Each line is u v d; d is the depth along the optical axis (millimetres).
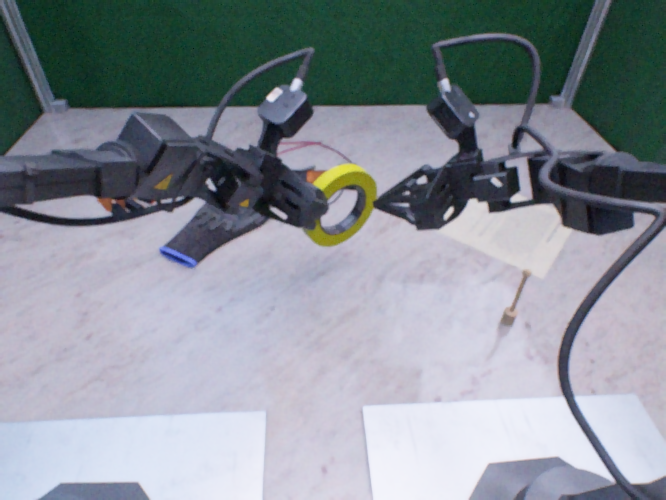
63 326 677
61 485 494
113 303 712
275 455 540
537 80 471
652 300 737
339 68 1202
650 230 282
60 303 710
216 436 547
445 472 520
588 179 368
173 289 736
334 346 658
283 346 657
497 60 1213
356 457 540
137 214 395
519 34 1171
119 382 609
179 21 1102
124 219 387
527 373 630
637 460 535
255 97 1240
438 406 582
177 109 1228
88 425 555
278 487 513
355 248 819
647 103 1009
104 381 610
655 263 803
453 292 742
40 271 762
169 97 1231
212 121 487
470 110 489
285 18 1108
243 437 547
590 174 367
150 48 1143
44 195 278
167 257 788
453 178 515
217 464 523
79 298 719
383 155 1065
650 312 717
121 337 664
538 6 1128
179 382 610
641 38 1021
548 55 1205
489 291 745
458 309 715
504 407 582
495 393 606
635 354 657
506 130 1170
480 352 655
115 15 1086
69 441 540
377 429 557
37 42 1111
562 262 801
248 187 467
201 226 822
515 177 489
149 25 1108
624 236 857
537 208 918
